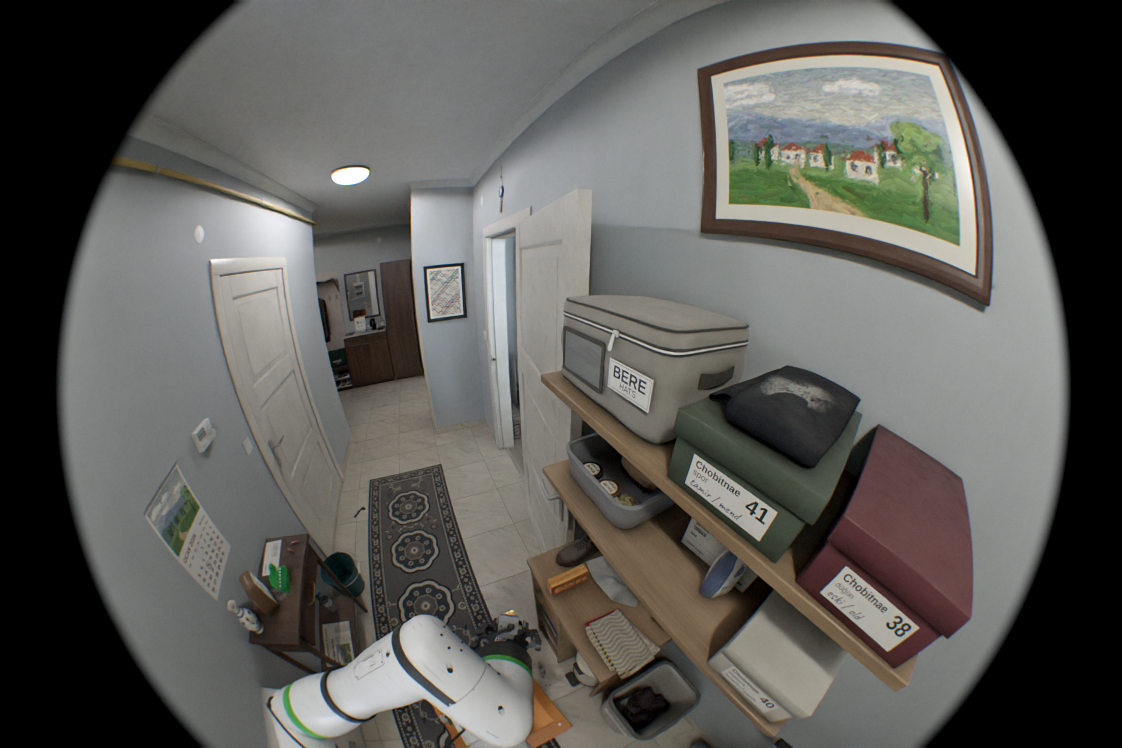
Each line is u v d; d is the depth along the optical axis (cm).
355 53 33.3
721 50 28.9
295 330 174.3
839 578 16.1
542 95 90.0
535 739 73.9
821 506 19.0
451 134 125.8
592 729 80.4
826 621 15.6
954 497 11.3
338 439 254.5
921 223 14.8
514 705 22.2
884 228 21.6
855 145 19.2
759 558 25.2
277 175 93.7
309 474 166.8
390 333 432.3
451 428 335.4
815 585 18.6
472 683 22.2
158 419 30.1
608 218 85.2
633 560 56.7
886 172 16.7
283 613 56.9
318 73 33.4
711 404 35.9
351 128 84.0
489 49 53.1
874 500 16.7
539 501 171.3
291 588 68.9
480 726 18.5
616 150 72.3
